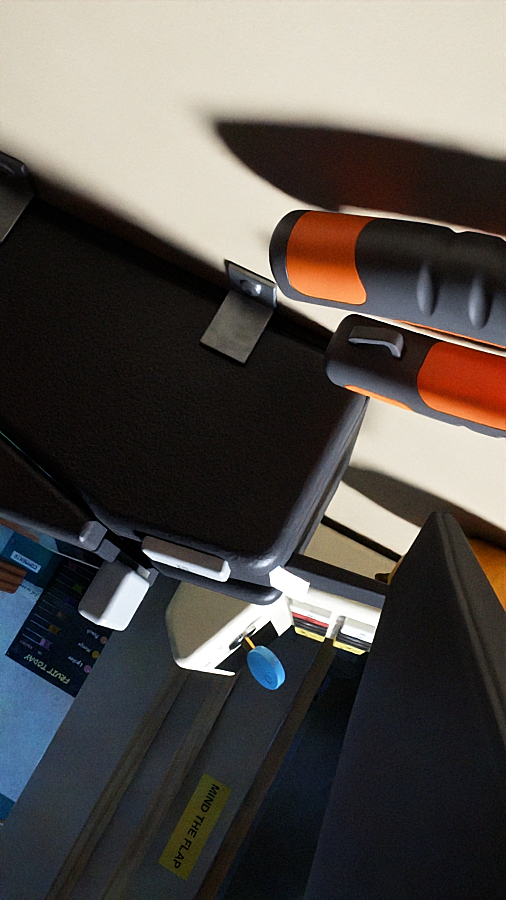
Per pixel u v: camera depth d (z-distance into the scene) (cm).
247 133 17.4
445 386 19.2
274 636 71.6
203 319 24.9
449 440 27.4
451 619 7.8
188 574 33.8
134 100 18.5
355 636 56.2
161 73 17.0
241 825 172.1
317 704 356.3
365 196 17.2
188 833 168.9
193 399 24.2
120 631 181.3
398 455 31.7
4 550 366.0
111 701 177.1
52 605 371.8
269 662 50.6
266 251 21.9
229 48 15.2
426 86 13.5
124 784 171.5
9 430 24.3
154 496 23.4
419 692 7.8
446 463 29.7
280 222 17.2
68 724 176.2
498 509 31.3
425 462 30.8
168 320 24.9
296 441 23.7
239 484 23.4
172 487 23.4
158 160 20.4
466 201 15.6
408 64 13.3
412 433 28.7
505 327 14.7
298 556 27.4
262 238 21.3
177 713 175.7
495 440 25.4
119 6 15.8
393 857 7.0
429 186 15.8
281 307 24.7
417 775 7.2
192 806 170.3
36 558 364.3
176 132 18.8
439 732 7.1
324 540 48.9
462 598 7.9
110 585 27.3
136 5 15.5
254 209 20.2
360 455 34.3
